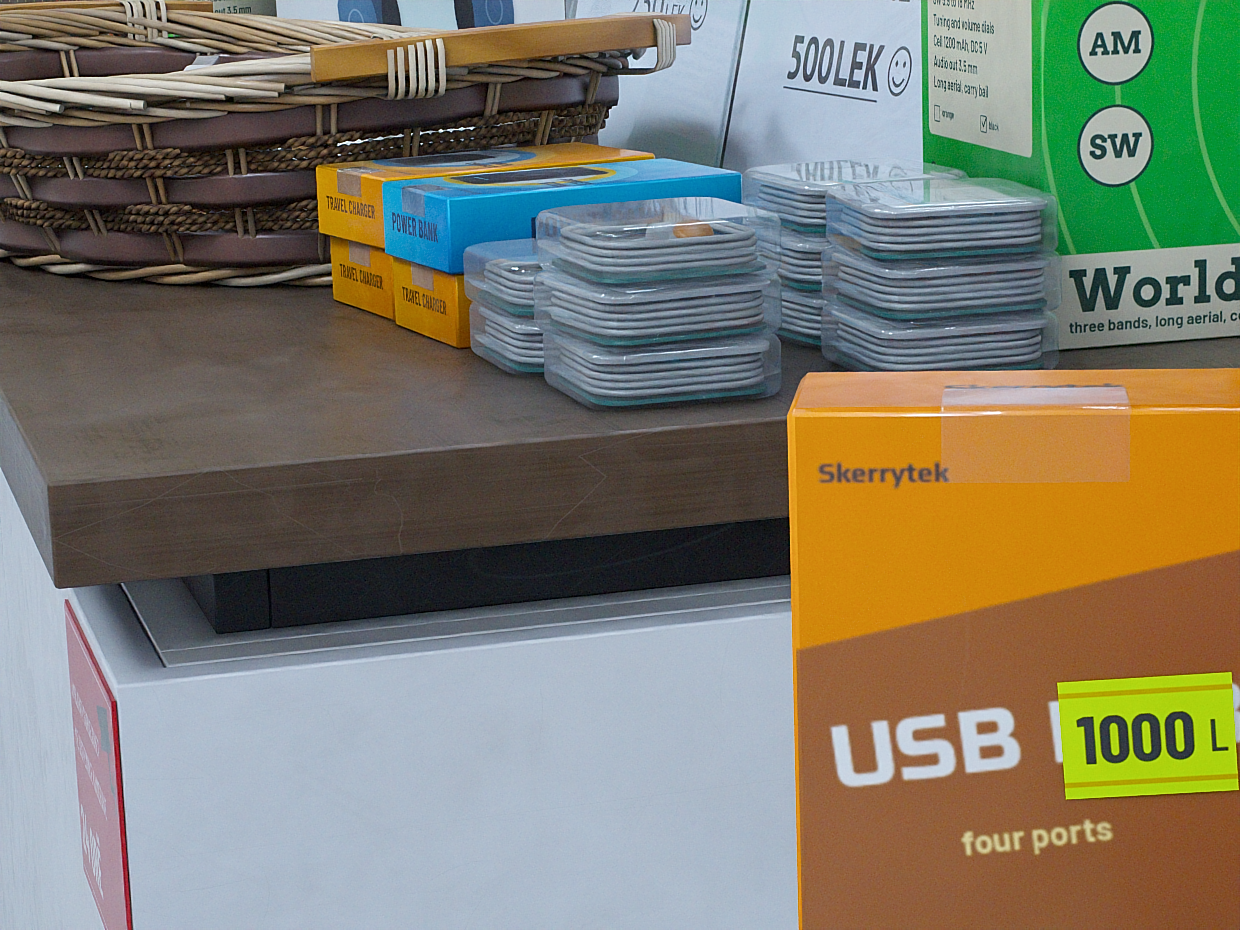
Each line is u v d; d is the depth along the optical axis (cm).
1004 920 37.5
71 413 99.2
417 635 95.1
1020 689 36.8
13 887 146.9
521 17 157.4
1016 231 99.3
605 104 130.3
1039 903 37.4
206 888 92.6
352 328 114.7
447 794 94.3
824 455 36.5
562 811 95.5
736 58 136.8
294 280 125.8
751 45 135.4
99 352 111.2
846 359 103.0
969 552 36.6
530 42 120.6
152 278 128.1
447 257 108.1
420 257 110.6
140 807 91.6
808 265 106.2
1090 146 103.3
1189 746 36.7
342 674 92.6
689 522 94.4
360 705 92.9
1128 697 36.7
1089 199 103.7
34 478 92.6
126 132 123.9
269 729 92.2
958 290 99.3
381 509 91.5
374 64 117.9
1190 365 101.0
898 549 36.7
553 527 93.2
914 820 37.4
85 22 151.8
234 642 95.0
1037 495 36.3
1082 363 102.1
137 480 89.2
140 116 122.5
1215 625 36.4
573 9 156.7
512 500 92.6
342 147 121.8
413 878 94.5
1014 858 37.3
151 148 123.5
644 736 95.8
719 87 138.2
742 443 94.4
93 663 95.2
